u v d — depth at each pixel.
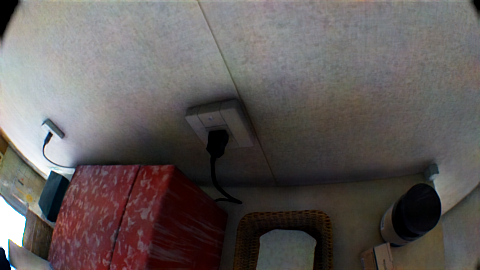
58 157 0.645
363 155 0.317
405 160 0.310
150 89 0.260
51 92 0.282
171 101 0.276
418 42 0.140
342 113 0.249
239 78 0.230
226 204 0.438
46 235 0.394
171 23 0.179
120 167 0.295
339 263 0.290
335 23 0.157
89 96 0.284
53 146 0.546
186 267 0.248
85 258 0.205
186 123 0.313
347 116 0.251
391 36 0.149
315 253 0.299
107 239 0.215
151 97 0.273
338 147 0.309
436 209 0.172
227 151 0.364
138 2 0.157
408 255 0.240
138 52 0.210
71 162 0.639
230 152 0.366
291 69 0.210
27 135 0.550
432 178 0.284
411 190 0.205
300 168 0.379
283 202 0.399
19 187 1.184
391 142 0.277
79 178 0.332
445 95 0.175
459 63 0.130
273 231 0.347
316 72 0.207
